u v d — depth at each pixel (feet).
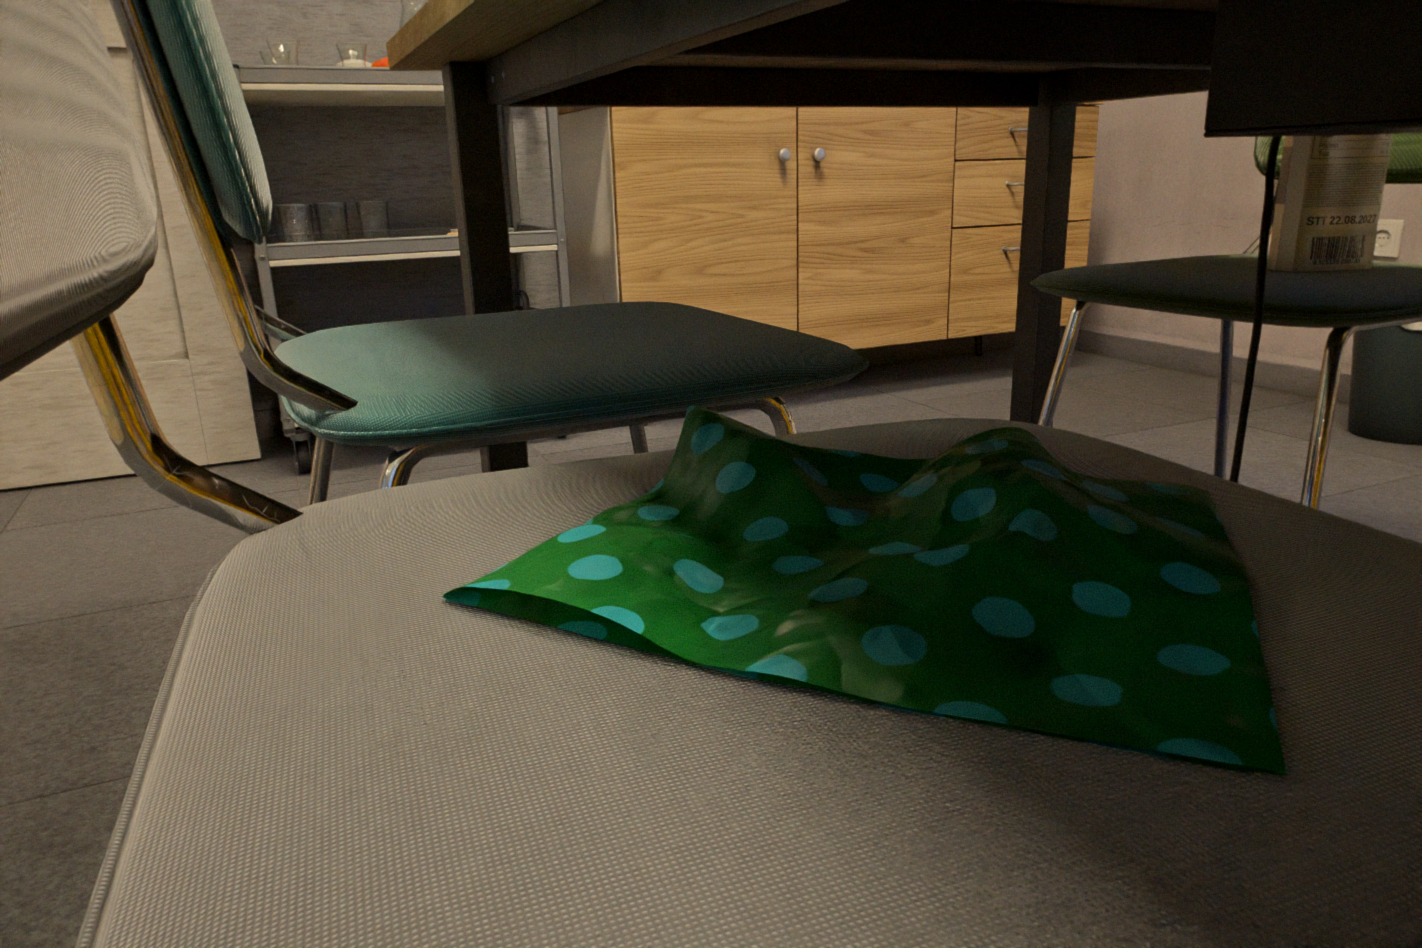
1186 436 7.175
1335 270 3.776
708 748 0.754
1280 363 8.474
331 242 6.392
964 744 0.753
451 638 0.951
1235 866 0.616
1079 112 8.673
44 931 2.687
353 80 6.210
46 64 0.804
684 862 0.628
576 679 0.864
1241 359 8.799
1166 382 8.936
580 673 0.875
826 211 7.875
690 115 7.206
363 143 7.632
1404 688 0.810
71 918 2.732
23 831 3.109
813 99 4.173
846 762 0.733
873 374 9.634
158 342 6.767
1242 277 3.632
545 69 2.880
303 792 0.729
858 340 8.313
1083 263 9.133
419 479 6.655
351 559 1.163
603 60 2.430
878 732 0.773
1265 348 8.615
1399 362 6.679
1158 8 2.751
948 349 10.453
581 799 0.696
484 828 0.669
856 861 0.626
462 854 0.644
